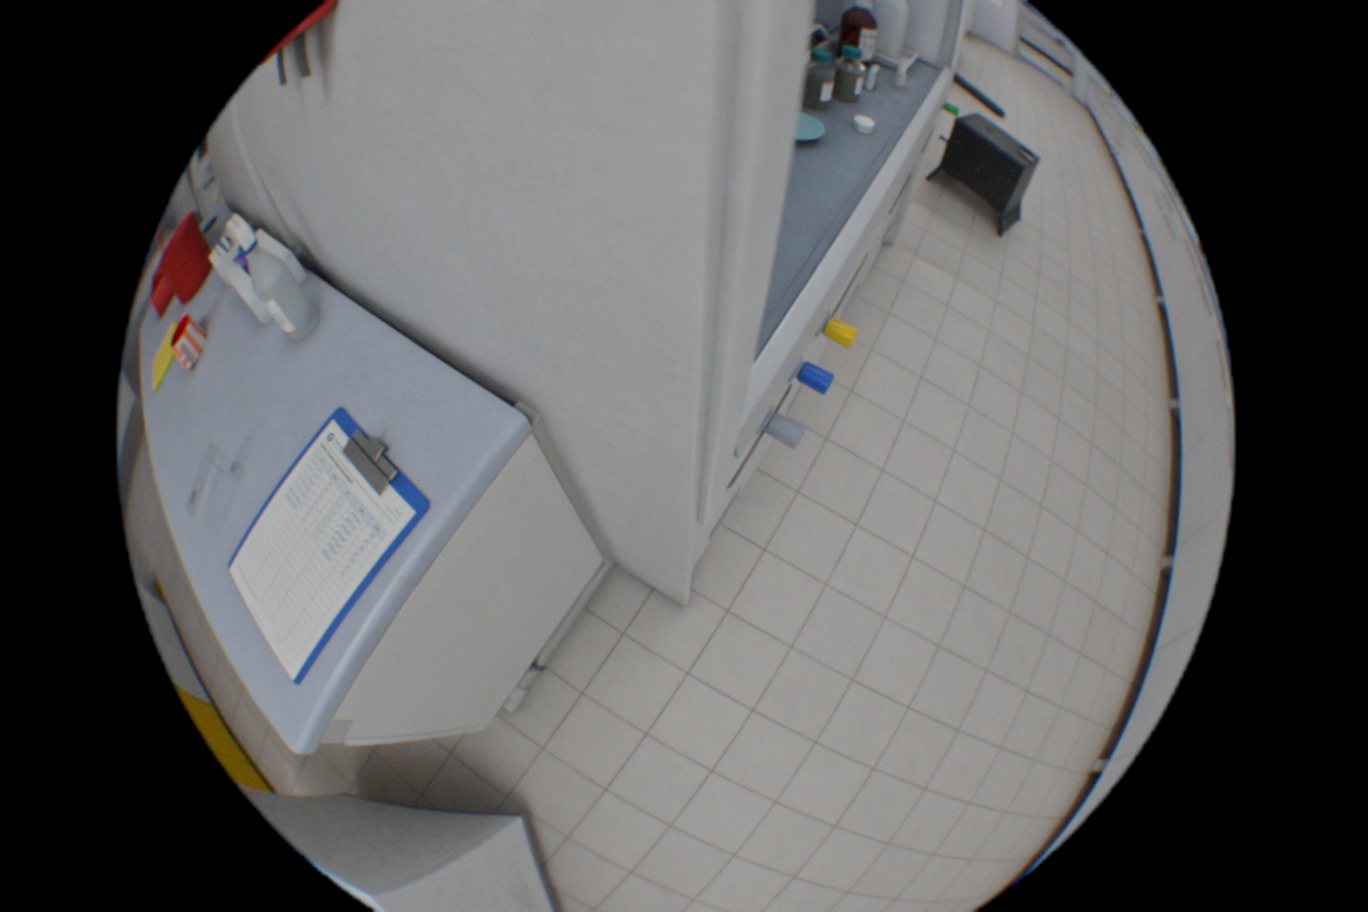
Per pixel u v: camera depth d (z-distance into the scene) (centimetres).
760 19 14.8
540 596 98.5
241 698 113.9
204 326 73.3
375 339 67.7
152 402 65.8
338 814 71.1
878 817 107.4
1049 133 276.8
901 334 176.0
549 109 22.2
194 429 62.0
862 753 117.2
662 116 19.5
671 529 75.1
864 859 100.9
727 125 19.9
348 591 51.5
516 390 63.8
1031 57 437.7
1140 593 127.4
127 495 143.9
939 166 208.1
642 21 15.4
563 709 124.8
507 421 61.3
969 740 115.2
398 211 41.0
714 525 122.4
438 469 58.7
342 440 60.1
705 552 143.8
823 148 86.2
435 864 55.0
